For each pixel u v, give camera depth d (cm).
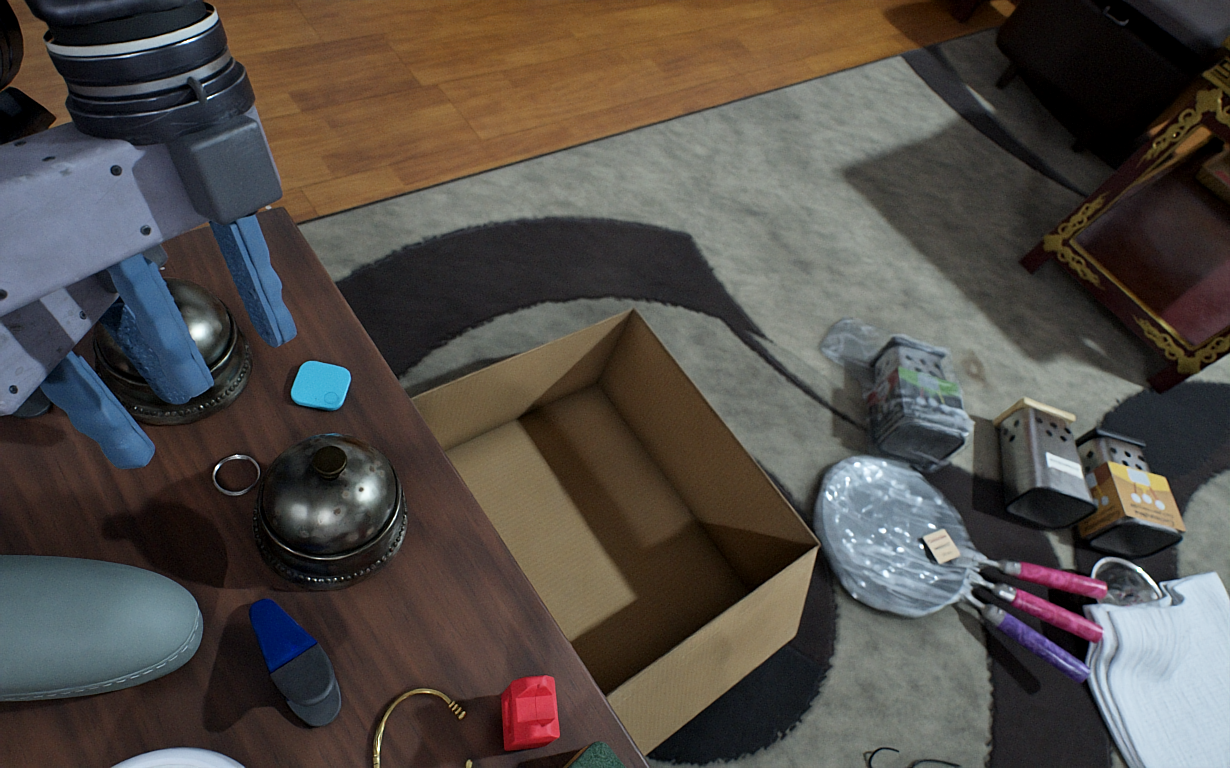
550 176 157.9
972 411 151.8
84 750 41.2
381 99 158.7
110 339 47.8
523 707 44.3
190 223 32.0
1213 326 170.4
